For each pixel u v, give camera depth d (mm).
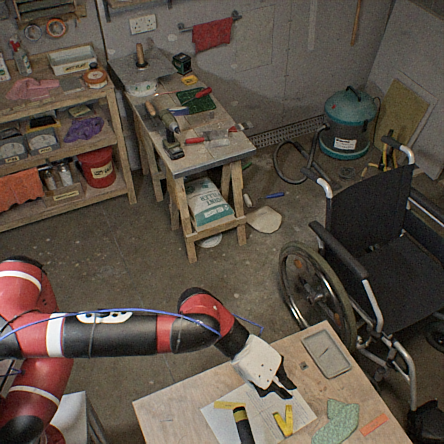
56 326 1004
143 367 2567
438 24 3153
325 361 1701
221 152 2565
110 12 2766
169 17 2927
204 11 2993
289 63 3518
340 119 3351
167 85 3000
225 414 1587
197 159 2531
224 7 3029
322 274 2244
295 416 1578
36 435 1286
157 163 3292
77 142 2908
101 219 3281
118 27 2842
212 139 2625
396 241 2461
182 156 2530
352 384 1647
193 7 2947
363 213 2314
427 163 3454
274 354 1234
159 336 1013
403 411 2386
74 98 2686
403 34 3419
